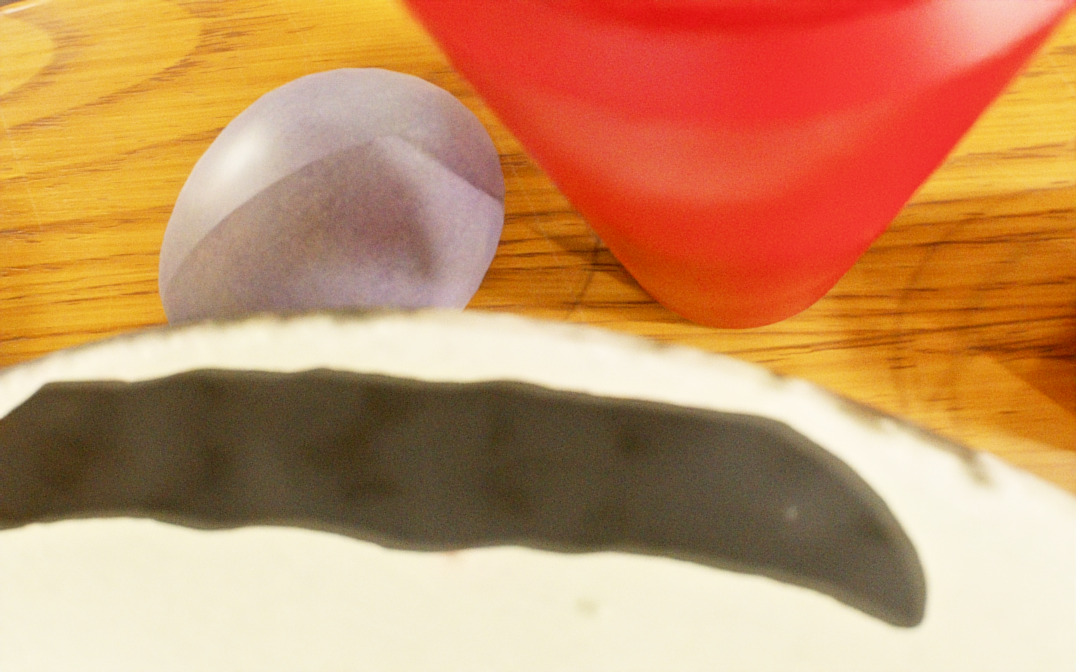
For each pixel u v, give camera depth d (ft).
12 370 0.340
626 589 0.281
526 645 0.287
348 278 0.525
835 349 0.632
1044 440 0.598
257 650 0.307
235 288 0.536
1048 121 0.608
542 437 0.289
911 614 0.262
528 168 0.687
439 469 0.296
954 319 0.615
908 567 0.263
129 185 0.764
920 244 0.623
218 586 0.311
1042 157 0.608
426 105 0.545
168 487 0.318
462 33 0.169
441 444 0.296
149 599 0.317
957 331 0.615
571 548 0.285
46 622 0.327
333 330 0.307
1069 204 0.602
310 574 0.304
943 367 0.615
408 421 0.299
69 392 0.329
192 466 0.316
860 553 0.266
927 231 0.623
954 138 0.218
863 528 0.267
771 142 0.168
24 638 0.329
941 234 0.620
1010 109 0.614
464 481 0.294
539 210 0.684
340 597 0.301
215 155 0.548
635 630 0.280
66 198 0.779
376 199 0.516
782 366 0.640
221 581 0.311
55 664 0.325
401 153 0.523
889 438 0.267
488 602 0.290
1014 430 0.603
